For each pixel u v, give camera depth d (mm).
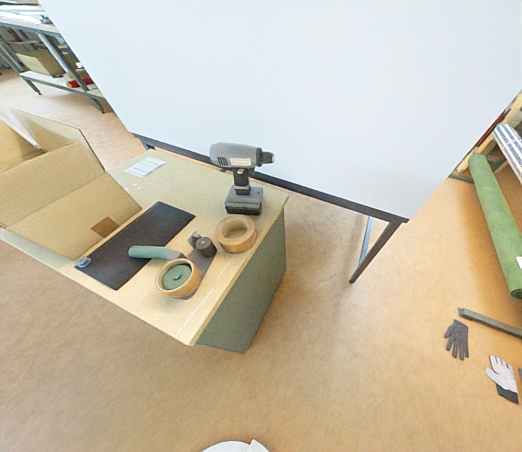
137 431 788
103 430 784
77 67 2838
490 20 302
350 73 421
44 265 1208
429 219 1666
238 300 601
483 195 1445
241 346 814
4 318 1014
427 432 835
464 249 1481
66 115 2491
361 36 372
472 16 306
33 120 460
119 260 486
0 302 1061
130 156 2000
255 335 1031
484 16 302
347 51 396
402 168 533
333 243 1445
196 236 490
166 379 896
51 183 395
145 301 432
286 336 1036
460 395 921
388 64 386
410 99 414
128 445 763
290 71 464
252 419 829
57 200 420
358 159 565
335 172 631
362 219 1620
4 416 793
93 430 783
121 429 789
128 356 942
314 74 449
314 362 970
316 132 553
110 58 644
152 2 469
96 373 895
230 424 816
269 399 873
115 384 875
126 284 454
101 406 827
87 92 2368
